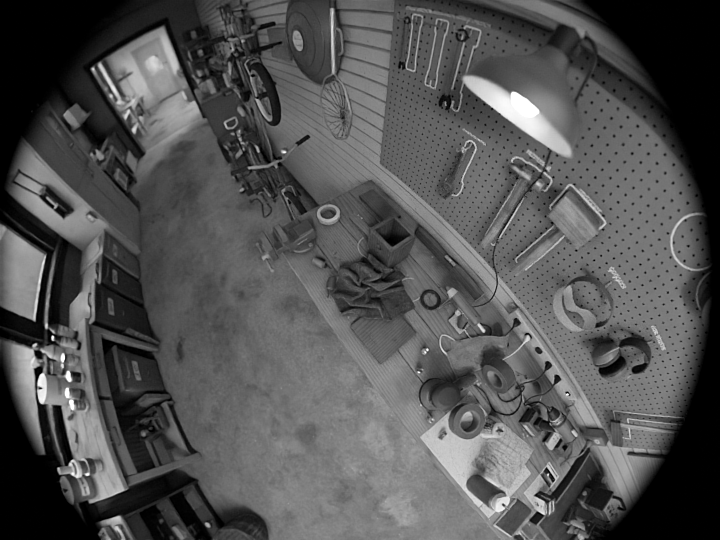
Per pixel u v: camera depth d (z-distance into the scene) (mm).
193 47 1972
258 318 1771
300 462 1312
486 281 851
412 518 1101
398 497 1188
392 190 1086
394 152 852
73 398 599
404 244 811
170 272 1958
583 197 342
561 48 134
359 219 1029
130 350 1433
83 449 536
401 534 1040
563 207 364
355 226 1036
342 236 1013
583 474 482
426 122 625
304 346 1681
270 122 1110
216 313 1784
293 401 1507
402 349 807
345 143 1172
